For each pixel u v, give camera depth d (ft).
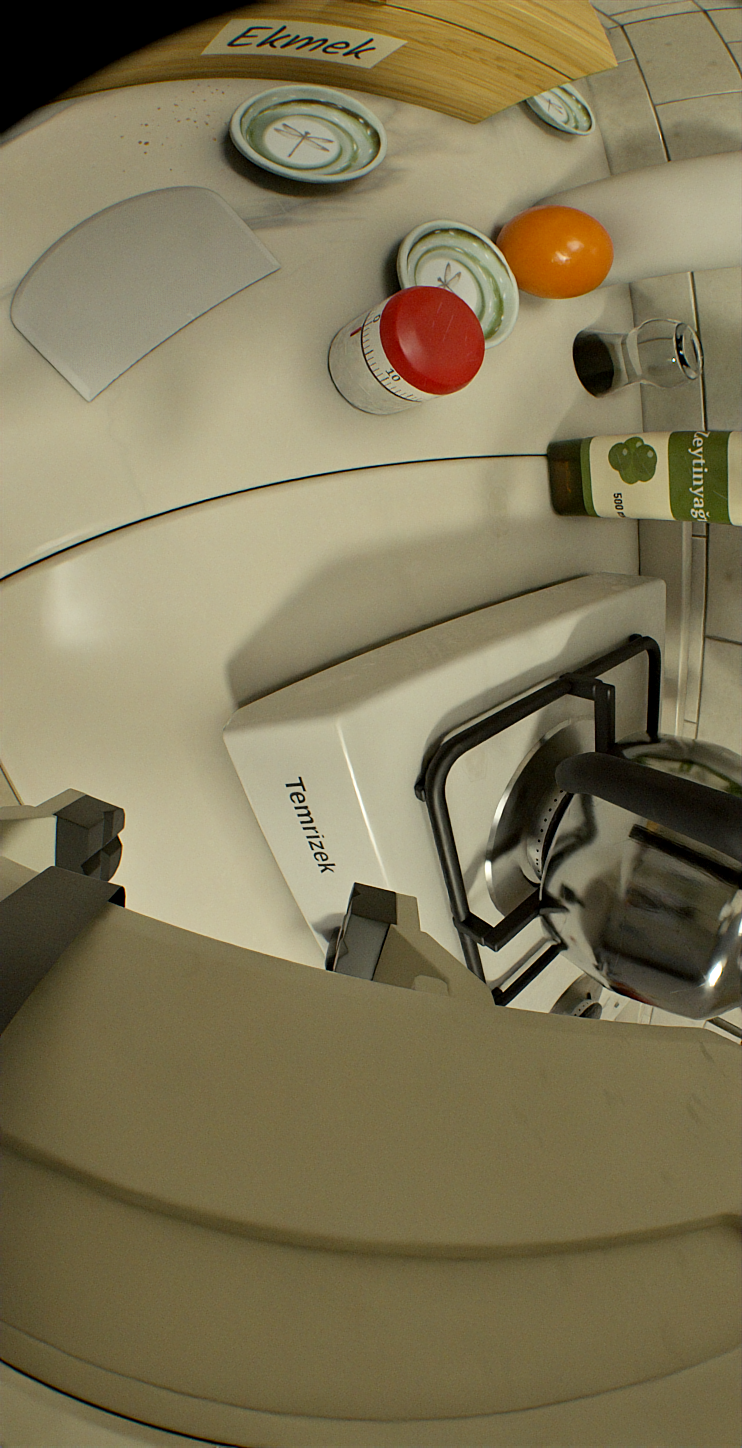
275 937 0.960
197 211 0.298
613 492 0.992
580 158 0.633
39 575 0.449
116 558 0.528
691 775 0.805
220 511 0.617
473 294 0.700
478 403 0.865
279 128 0.236
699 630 1.556
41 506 0.410
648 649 1.136
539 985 1.387
